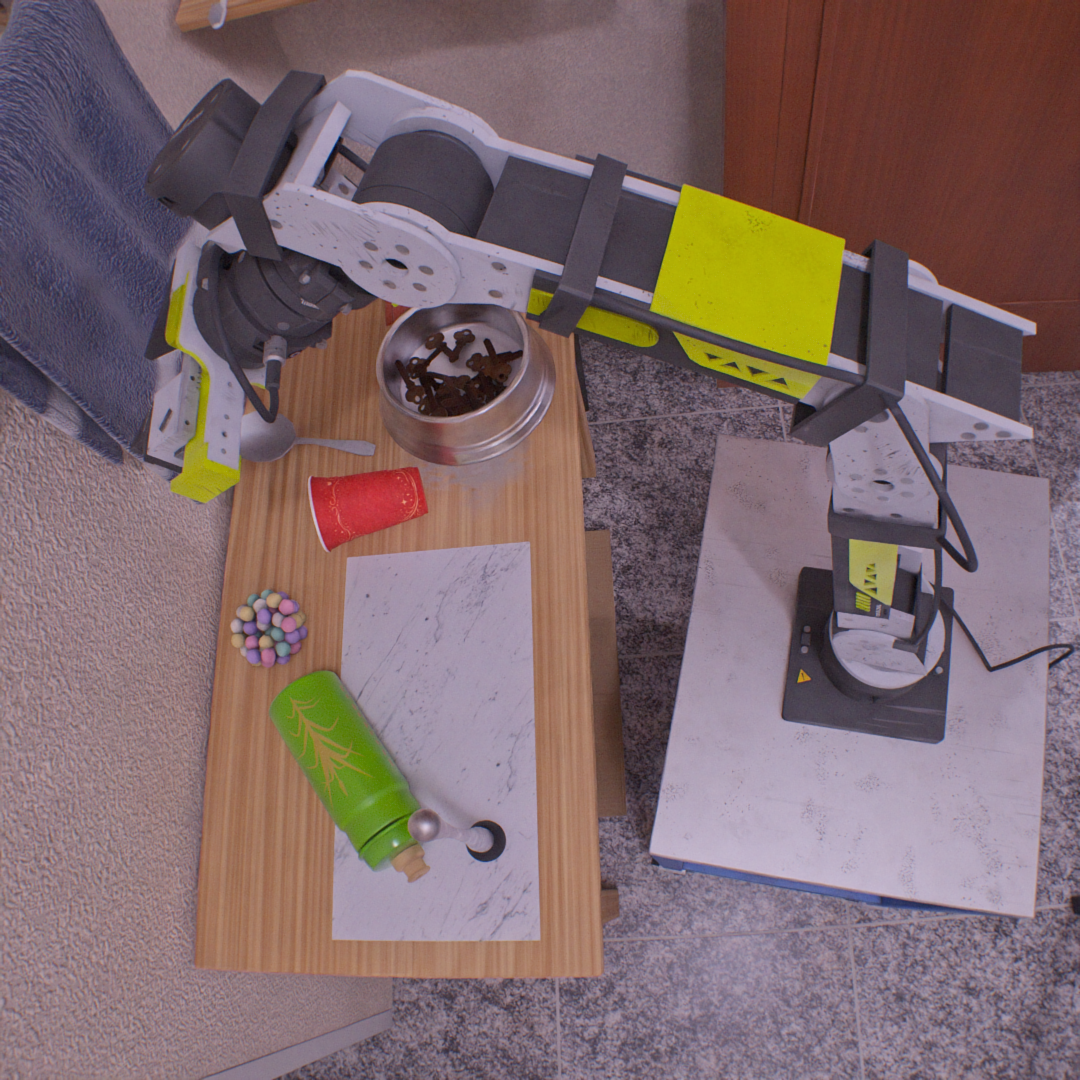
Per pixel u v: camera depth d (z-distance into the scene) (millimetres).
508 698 811
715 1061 1220
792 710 736
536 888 742
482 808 776
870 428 361
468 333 963
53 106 535
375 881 766
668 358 358
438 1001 1318
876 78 967
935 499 409
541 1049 1267
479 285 353
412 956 737
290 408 980
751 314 335
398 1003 1326
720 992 1257
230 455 420
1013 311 1376
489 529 880
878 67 952
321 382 986
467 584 861
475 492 898
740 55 949
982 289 1328
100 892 668
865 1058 1185
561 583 846
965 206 1158
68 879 632
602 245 333
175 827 794
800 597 772
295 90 339
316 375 991
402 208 324
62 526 673
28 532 631
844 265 353
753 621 787
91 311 569
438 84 1274
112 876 687
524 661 822
